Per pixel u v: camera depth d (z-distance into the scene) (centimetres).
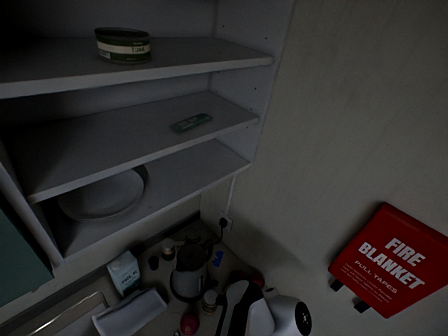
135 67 36.7
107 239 50.5
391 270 53.3
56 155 43.2
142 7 52.3
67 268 83.1
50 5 42.2
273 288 68.3
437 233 46.0
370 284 58.9
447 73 37.8
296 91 58.7
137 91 62.6
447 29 36.1
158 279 99.5
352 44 46.0
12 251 34.8
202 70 44.5
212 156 78.3
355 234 61.2
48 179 38.2
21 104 47.1
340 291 72.5
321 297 80.0
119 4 49.1
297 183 69.6
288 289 92.7
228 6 61.7
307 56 53.4
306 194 68.6
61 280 84.3
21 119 48.4
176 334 84.3
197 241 115.6
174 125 55.2
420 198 47.1
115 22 50.3
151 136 52.3
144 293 87.9
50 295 84.3
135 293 89.3
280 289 96.9
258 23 57.1
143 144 49.5
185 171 70.4
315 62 52.6
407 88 42.2
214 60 46.4
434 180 44.3
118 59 36.5
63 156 43.2
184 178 67.8
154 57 42.7
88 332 81.0
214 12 65.3
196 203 120.3
